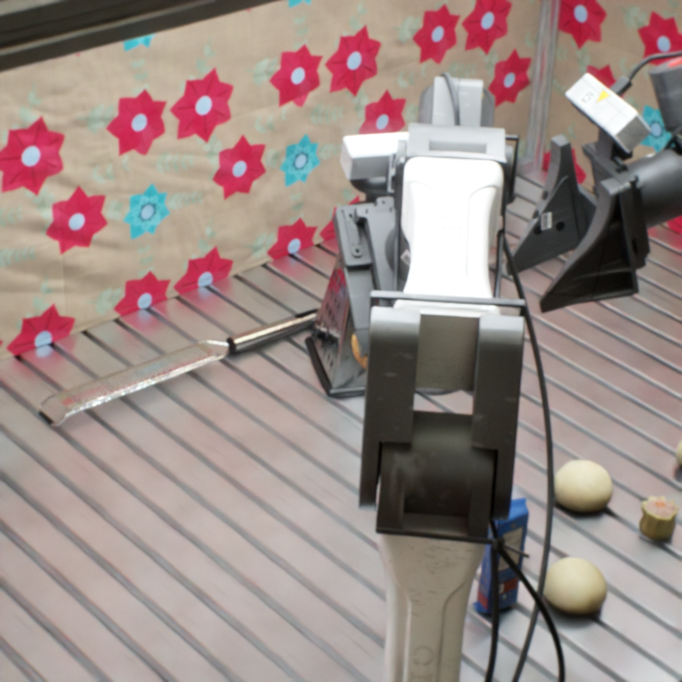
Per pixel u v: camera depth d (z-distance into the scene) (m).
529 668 1.502
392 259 1.321
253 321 1.990
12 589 1.574
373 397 1.001
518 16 2.232
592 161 1.409
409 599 1.036
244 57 1.949
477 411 0.999
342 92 2.076
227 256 2.064
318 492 1.710
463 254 1.061
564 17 2.251
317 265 2.111
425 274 1.047
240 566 1.607
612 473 1.756
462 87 1.255
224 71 1.938
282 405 1.859
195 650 1.525
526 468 1.758
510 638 1.535
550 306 1.416
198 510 1.679
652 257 2.157
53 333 1.933
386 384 0.999
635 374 1.929
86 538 1.636
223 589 1.578
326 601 1.583
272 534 1.650
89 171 1.870
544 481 1.740
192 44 1.892
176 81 1.898
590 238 1.388
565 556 1.642
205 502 1.698
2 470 1.726
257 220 2.072
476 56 2.210
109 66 1.829
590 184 2.310
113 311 1.979
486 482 1.007
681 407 1.866
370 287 1.348
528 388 1.888
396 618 1.042
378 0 2.052
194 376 1.897
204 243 2.029
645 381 1.920
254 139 2.013
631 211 1.370
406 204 1.152
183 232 2.000
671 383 1.907
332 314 1.871
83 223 1.895
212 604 1.568
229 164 2.003
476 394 0.997
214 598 1.567
